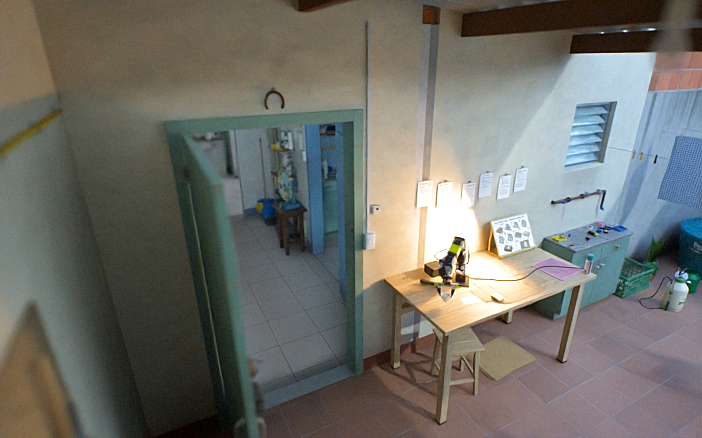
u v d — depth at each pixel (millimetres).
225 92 2112
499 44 2868
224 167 8727
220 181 1196
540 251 3492
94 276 1831
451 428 2805
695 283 4371
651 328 3852
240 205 7097
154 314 2323
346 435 2752
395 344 3240
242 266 5000
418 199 2978
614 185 4192
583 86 3447
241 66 2107
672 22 727
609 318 4001
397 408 2966
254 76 2154
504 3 2247
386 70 2514
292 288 4520
